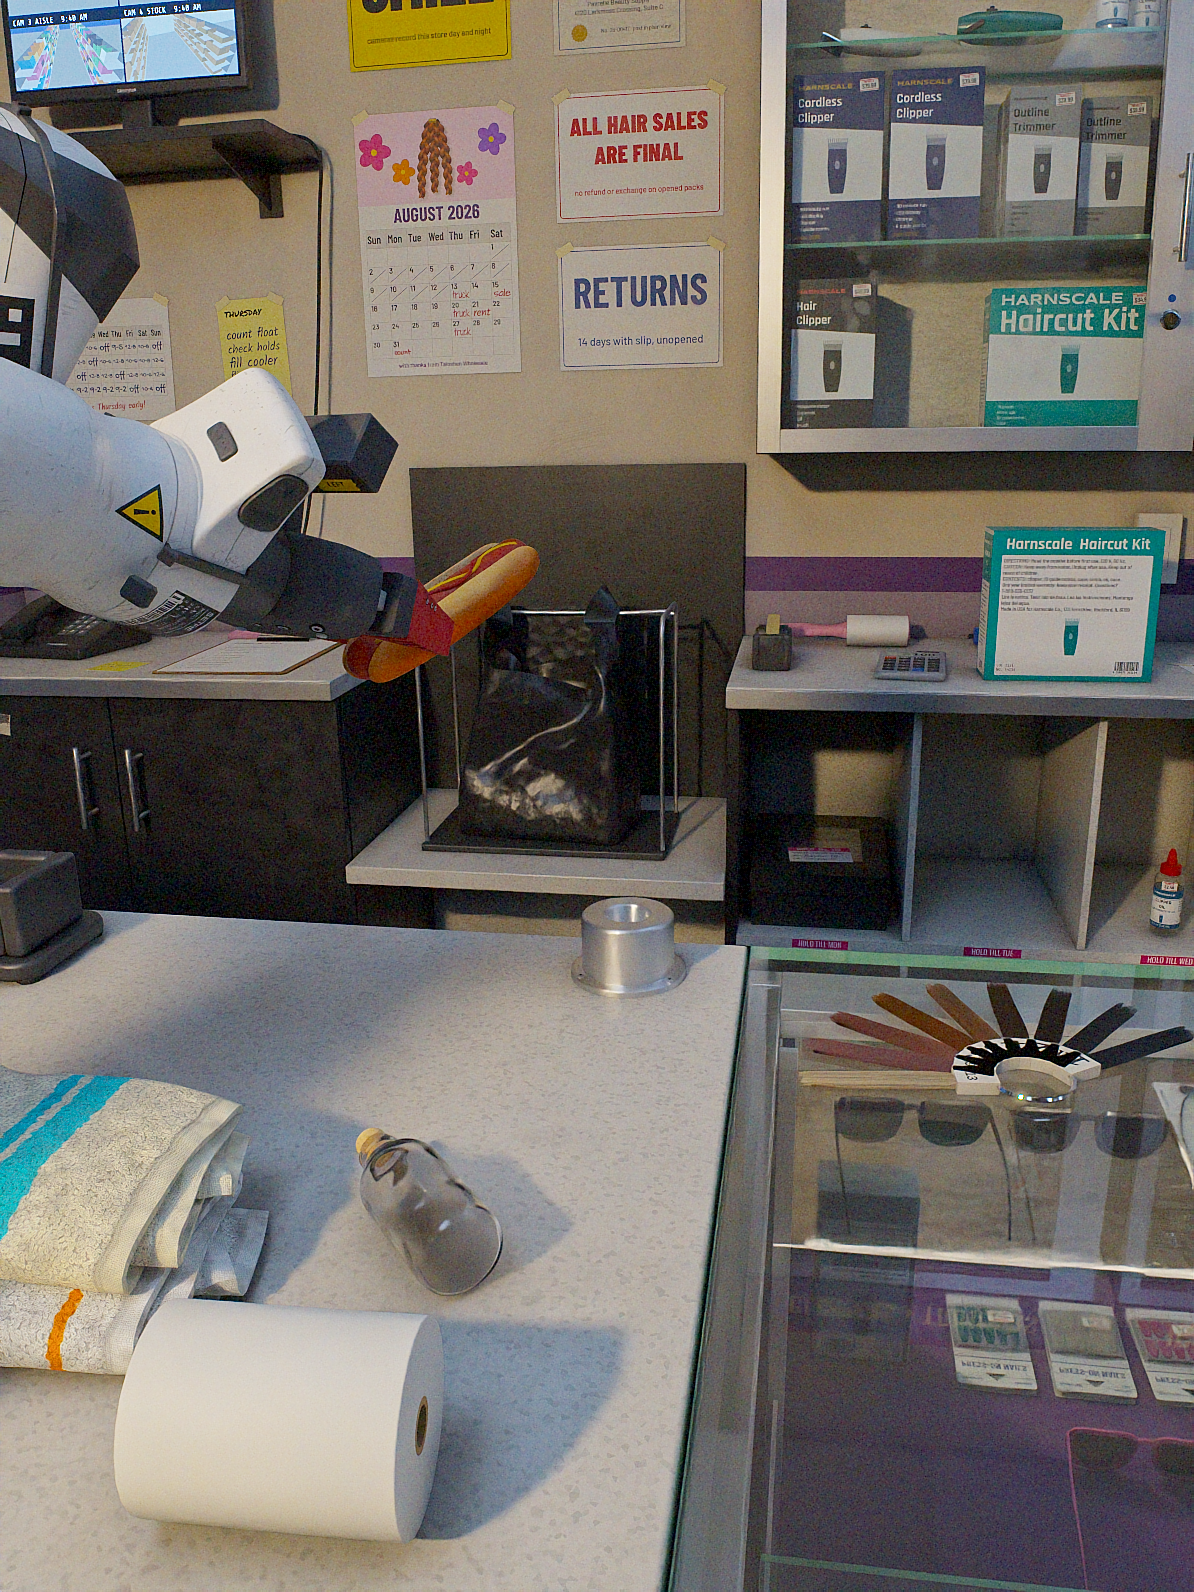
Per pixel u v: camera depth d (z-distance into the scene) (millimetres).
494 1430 430
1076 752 1858
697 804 2219
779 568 2134
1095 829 1760
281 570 589
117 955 837
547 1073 674
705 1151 598
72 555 488
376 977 797
